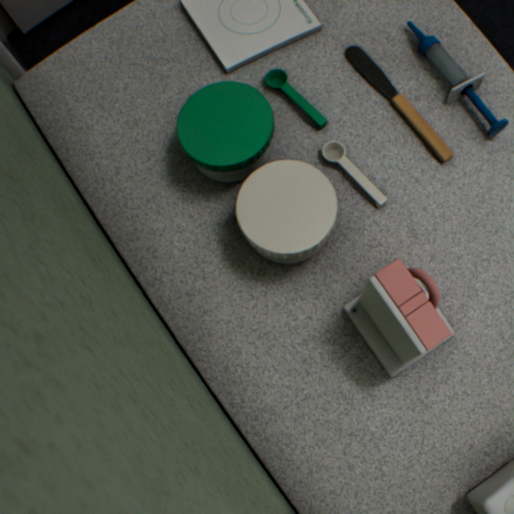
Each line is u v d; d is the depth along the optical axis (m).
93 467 0.159
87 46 0.468
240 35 0.473
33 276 0.211
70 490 0.136
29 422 0.136
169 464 0.238
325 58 0.491
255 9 0.473
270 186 0.446
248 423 0.503
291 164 0.446
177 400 0.342
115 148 0.478
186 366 0.467
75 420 0.168
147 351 0.348
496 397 0.521
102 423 0.190
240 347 0.499
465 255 0.512
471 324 0.516
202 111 0.437
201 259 0.492
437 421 0.518
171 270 0.490
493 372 0.520
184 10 0.475
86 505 0.140
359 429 0.512
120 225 0.483
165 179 0.485
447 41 0.500
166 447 0.251
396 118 0.500
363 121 0.497
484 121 0.507
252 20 0.473
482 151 0.509
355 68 0.494
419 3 0.495
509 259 0.516
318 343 0.505
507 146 0.510
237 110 0.439
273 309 0.500
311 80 0.491
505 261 0.516
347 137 0.497
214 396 0.513
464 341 0.516
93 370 0.217
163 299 0.491
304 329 0.503
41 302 0.202
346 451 0.512
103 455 0.173
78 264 0.306
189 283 0.492
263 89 0.488
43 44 1.268
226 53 0.473
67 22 1.270
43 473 0.127
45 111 0.469
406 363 0.504
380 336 0.501
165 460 0.236
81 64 0.469
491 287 0.516
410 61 0.498
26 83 0.465
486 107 0.488
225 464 0.357
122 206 0.482
